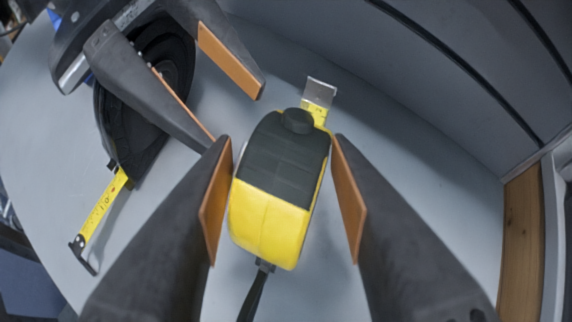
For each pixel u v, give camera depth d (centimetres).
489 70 23.1
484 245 28.8
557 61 16.6
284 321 22.2
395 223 6.4
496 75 22.9
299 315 22.6
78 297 17.6
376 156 30.5
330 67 34.2
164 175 25.0
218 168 8.9
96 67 9.7
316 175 9.9
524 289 24.1
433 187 30.5
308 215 9.6
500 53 20.8
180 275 5.1
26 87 23.7
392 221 6.4
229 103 29.5
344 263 25.2
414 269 5.0
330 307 23.4
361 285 24.7
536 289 21.6
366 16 27.0
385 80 32.7
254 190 9.7
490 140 29.9
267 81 31.5
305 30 32.4
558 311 16.0
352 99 32.9
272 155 10.0
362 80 34.4
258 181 9.8
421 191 29.9
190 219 6.4
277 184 9.7
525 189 31.3
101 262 20.0
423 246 5.6
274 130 10.8
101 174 23.2
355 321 23.2
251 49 33.0
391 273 5.3
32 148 21.2
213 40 12.8
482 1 18.3
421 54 27.1
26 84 23.9
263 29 34.7
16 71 23.9
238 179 9.8
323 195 27.5
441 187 30.7
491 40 20.5
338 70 34.3
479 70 24.0
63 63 8.9
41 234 18.2
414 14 23.9
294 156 10.2
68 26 8.6
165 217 6.2
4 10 58.4
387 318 5.1
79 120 24.7
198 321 5.8
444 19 22.3
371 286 6.4
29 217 18.1
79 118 24.8
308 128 10.9
